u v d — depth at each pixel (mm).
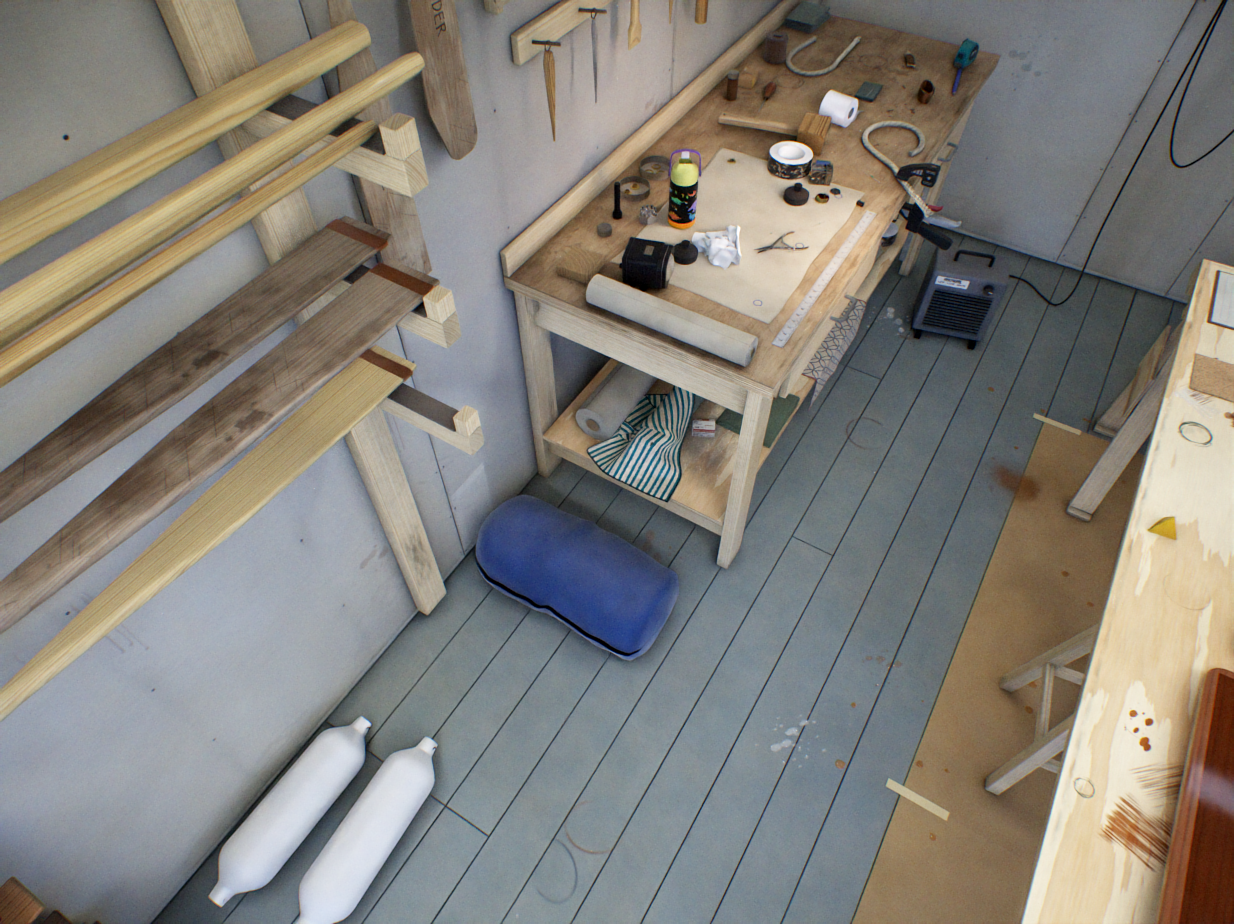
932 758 2115
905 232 3145
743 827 2013
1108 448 2438
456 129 1548
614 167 2236
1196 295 2039
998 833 2002
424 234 1692
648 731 2162
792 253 2056
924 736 2151
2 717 1138
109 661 1443
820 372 2675
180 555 1286
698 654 2299
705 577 2454
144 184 1134
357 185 1475
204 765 1808
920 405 2888
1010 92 3022
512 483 2571
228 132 1166
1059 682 2243
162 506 1012
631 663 2283
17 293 803
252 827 1892
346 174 1441
